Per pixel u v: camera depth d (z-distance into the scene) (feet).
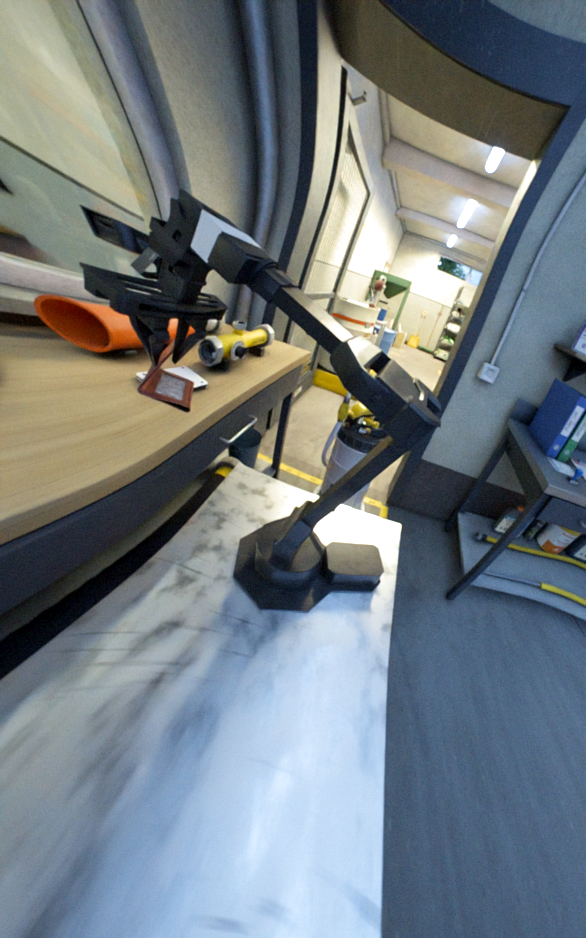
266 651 1.187
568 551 5.285
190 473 1.945
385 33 3.267
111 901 0.887
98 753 0.979
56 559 1.247
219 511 1.794
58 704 1.030
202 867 0.913
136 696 1.040
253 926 0.899
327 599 1.536
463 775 2.750
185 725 1.014
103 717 1.014
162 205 2.876
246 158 3.447
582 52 3.064
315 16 3.215
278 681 1.124
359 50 3.525
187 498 3.544
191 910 0.892
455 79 3.254
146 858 0.910
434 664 3.281
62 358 1.945
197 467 2.034
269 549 1.443
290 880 0.931
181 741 0.996
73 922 0.877
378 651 1.342
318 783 1.009
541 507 3.195
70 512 1.172
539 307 4.052
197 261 0.927
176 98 2.739
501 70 3.116
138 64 2.647
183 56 2.792
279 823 0.960
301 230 4.112
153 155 2.725
